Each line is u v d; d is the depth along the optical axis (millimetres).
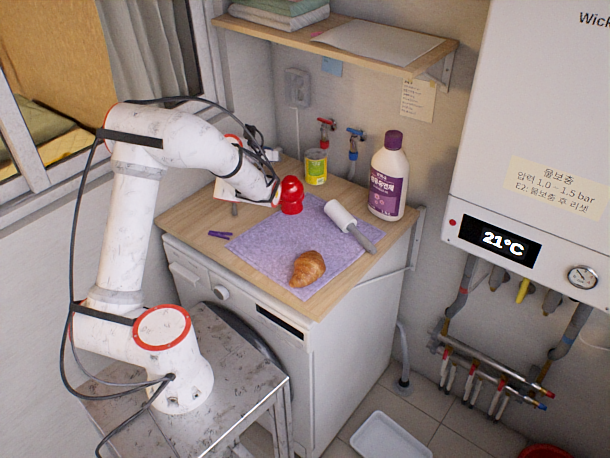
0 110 1107
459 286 1575
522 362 1709
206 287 1542
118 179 1005
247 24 1367
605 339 1449
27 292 1293
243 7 1371
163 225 1524
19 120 1148
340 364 1606
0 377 1330
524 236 1121
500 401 1891
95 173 1357
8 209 1218
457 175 1147
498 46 935
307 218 1526
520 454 1747
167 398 1051
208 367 1114
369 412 1995
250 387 1113
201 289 1590
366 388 2000
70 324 1004
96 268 1445
